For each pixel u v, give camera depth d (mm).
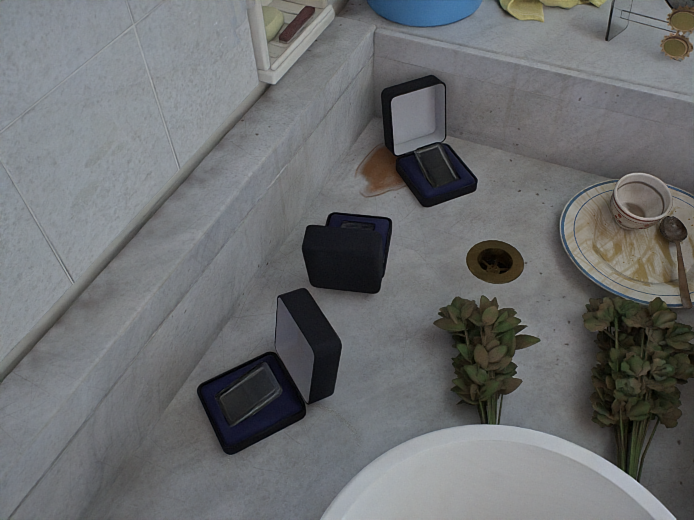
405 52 805
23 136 448
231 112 679
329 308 694
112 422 548
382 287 709
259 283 719
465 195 796
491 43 774
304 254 638
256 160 649
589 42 768
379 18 819
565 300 690
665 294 668
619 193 739
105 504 567
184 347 620
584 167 811
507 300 692
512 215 771
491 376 600
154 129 575
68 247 521
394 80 843
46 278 510
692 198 753
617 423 581
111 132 526
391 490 457
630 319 618
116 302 541
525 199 788
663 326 603
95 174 524
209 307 640
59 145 480
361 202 794
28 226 477
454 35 788
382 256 668
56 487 505
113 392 535
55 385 492
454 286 707
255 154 655
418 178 793
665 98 703
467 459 468
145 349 559
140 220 607
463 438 458
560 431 596
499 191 798
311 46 778
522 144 827
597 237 738
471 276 715
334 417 612
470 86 799
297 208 761
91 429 523
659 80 716
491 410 587
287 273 726
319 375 572
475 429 462
